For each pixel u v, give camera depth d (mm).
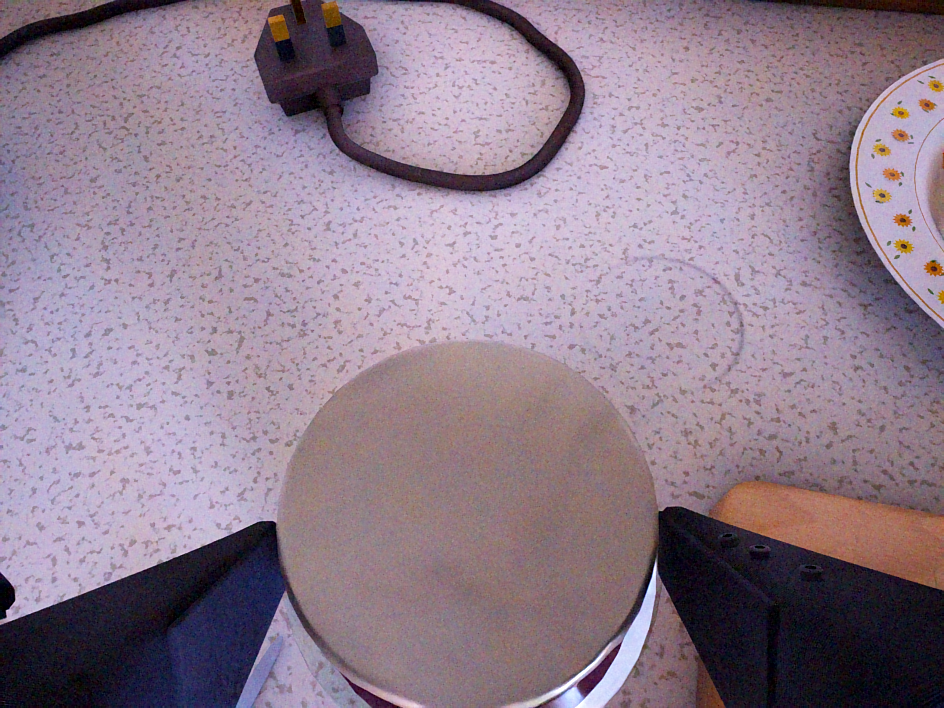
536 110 310
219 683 91
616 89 315
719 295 261
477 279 268
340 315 262
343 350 255
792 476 227
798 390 242
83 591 217
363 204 287
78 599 85
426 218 283
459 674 97
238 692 98
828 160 291
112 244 282
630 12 340
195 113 316
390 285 268
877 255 268
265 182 295
